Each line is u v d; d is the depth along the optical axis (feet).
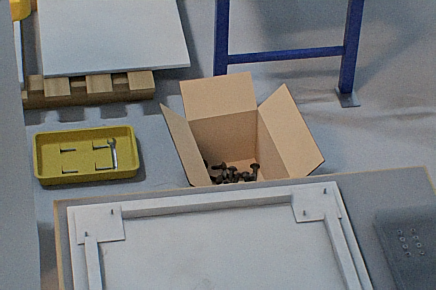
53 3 13.036
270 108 11.108
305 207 8.309
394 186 8.635
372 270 8.003
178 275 7.819
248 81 11.251
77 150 11.744
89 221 8.156
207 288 7.739
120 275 7.808
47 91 11.957
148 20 12.837
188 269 7.862
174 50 12.440
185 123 10.993
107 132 11.851
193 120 11.121
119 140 11.872
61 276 7.916
